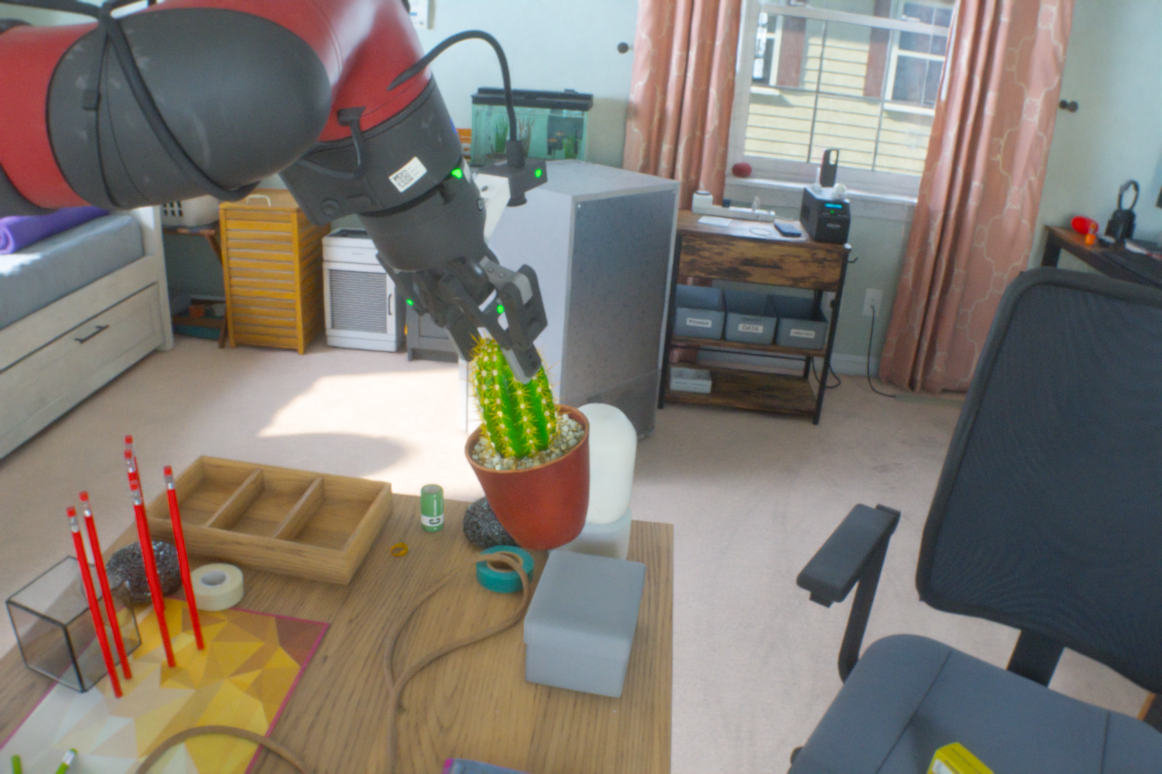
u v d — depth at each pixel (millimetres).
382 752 663
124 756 622
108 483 2385
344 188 480
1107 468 1075
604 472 856
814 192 2926
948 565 1187
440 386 3183
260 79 312
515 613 831
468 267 534
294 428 2796
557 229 2298
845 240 2824
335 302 3370
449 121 489
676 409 3135
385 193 479
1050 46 2848
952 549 1174
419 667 752
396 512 993
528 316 551
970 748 1069
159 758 626
